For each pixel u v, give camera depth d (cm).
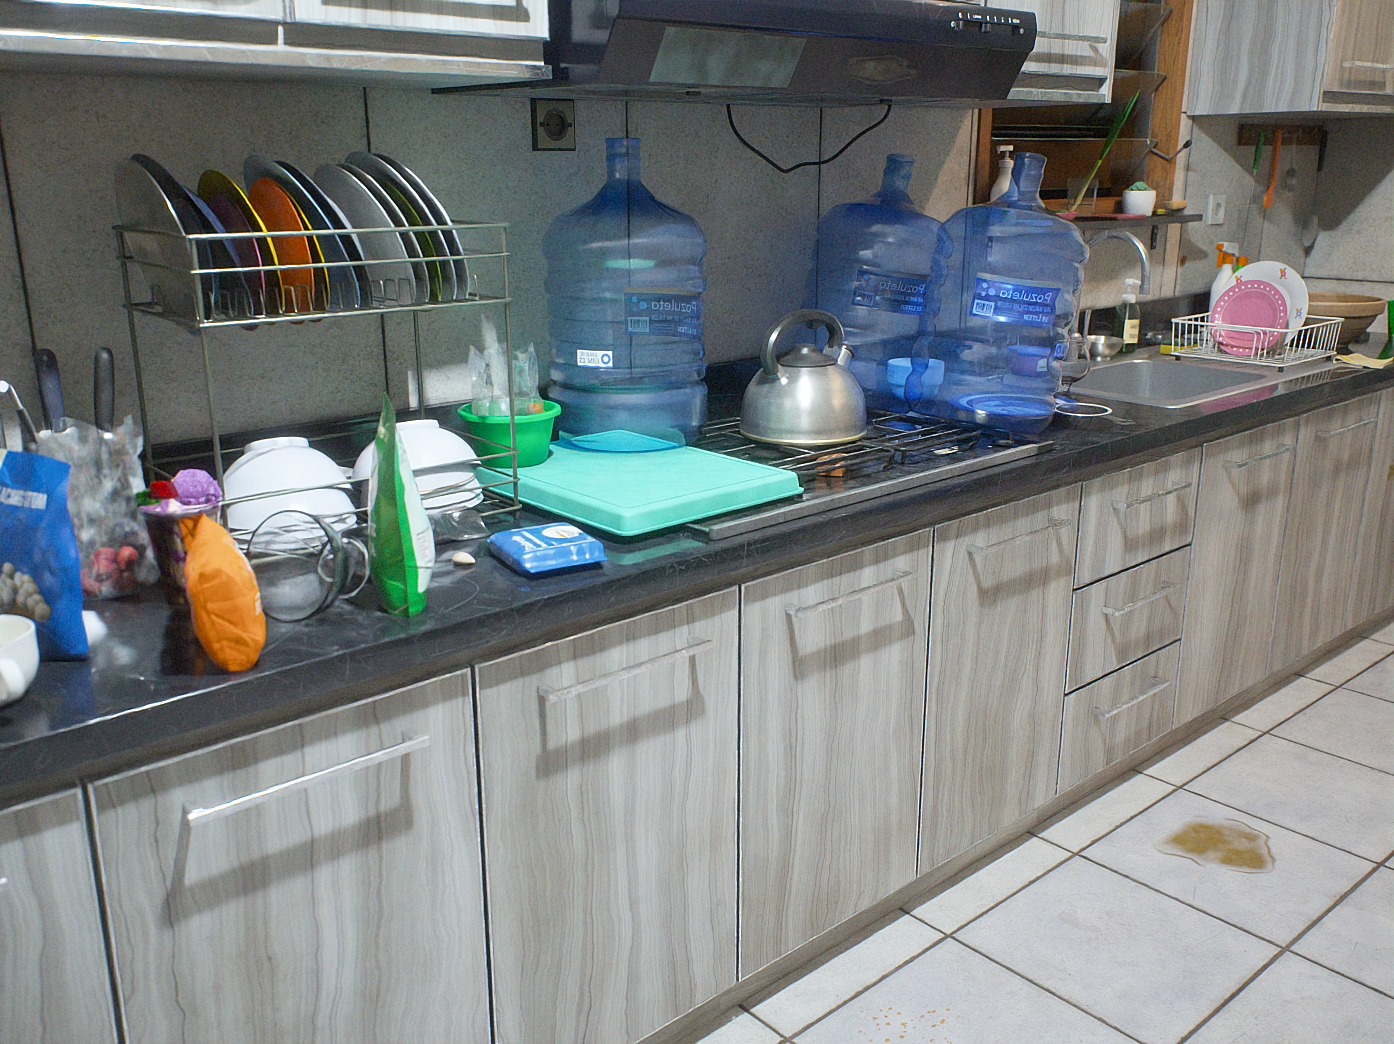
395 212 168.8
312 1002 141.7
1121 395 271.8
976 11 203.4
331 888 140.2
